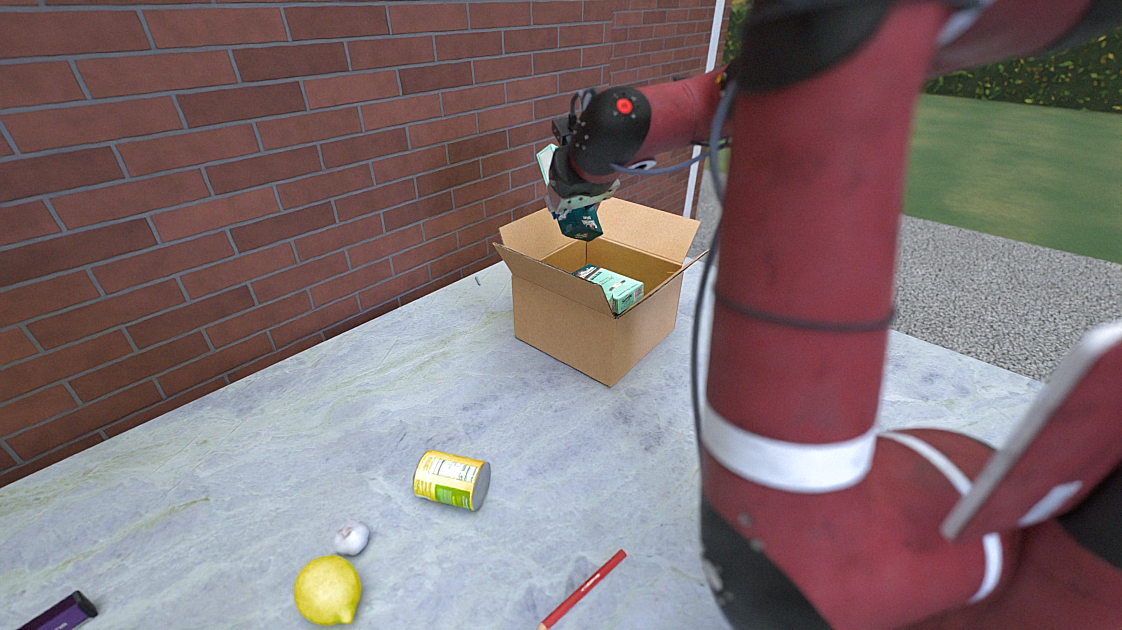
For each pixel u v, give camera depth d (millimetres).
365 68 1063
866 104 222
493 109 1359
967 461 380
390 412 975
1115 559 300
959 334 2494
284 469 860
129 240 871
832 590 319
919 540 341
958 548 344
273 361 1155
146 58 800
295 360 1110
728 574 350
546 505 802
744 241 276
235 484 834
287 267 1097
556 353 1101
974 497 285
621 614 663
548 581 699
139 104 815
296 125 1003
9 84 704
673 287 1107
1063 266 3109
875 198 235
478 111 1324
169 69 826
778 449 292
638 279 1214
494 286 1387
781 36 238
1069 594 325
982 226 3647
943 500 355
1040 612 342
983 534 300
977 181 4497
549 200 832
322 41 981
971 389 1038
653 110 600
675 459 881
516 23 1310
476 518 782
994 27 249
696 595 684
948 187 4360
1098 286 2902
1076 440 254
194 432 930
